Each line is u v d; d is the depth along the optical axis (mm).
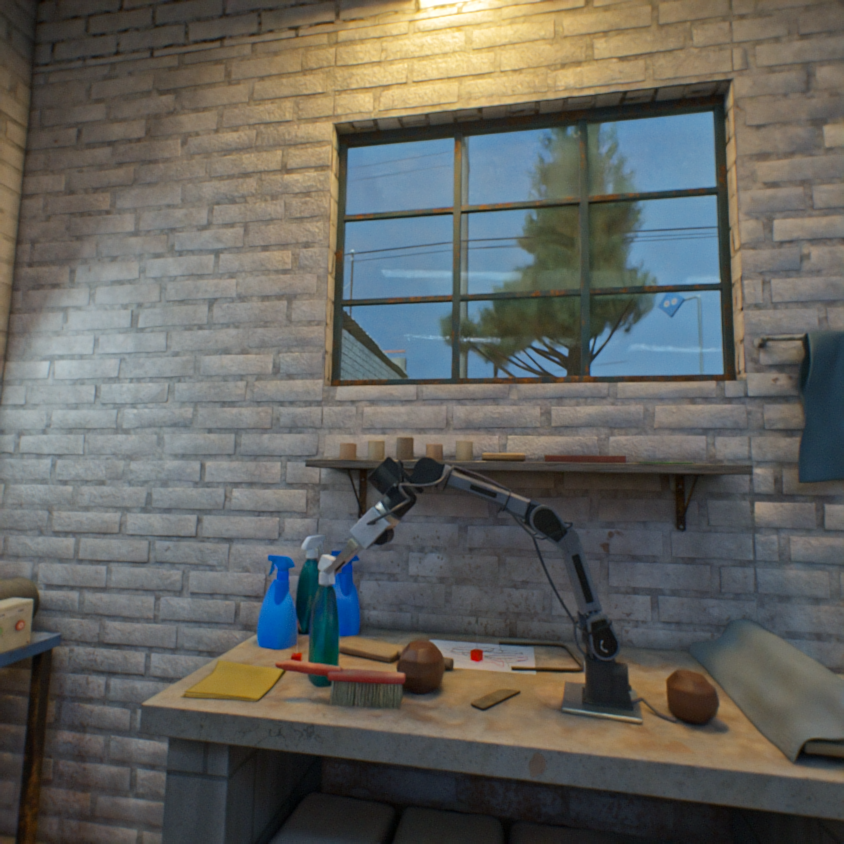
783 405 1530
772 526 1504
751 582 1498
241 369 1861
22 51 2128
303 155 1902
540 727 1028
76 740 1828
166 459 1880
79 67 2131
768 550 1499
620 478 1592
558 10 1783
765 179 1604
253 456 1821
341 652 1425
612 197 1760
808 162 1587
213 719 1071
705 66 1674
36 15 2191
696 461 1560
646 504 1570
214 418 1859
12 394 2025
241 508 1805
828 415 1458
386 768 1631
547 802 1536
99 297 1998
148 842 1742
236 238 1917
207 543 1815
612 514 1584
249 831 1185
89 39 2133
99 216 2037
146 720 1097
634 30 1730
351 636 1506
